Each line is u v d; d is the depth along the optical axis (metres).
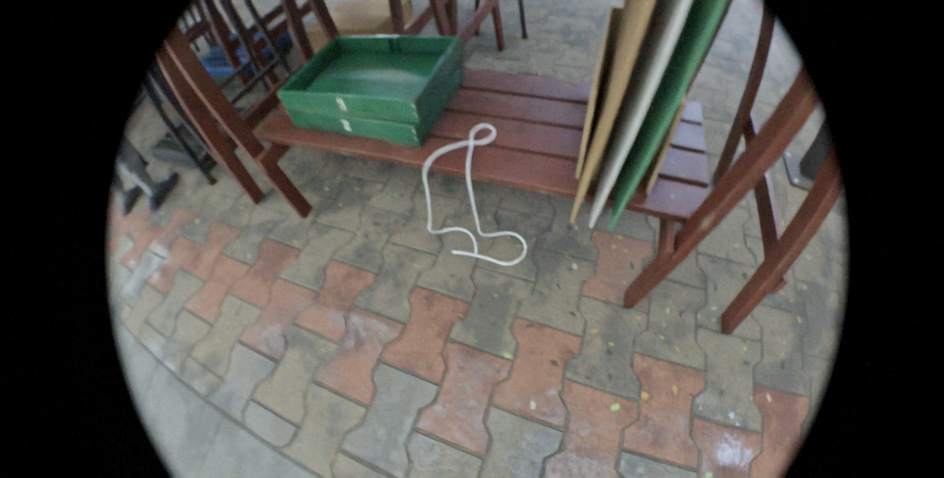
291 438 0.682
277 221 1.038
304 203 1.016
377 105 0.699
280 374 0.765
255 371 0.773
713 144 1.026
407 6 1.388
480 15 1.168
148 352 0.826
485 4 1.186
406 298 0.842
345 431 0.685
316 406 0.717
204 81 0.675
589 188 0.630
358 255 0.931
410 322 0.805
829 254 0.768
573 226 0.908
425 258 0.901
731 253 0.810
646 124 0.487
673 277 0.795
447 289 0.843
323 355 0.782
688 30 0.360
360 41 0.882
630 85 0.523
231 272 0.948
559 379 0.700
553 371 0.710
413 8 1.872
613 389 0.676
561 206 0.949
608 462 0.605
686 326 0.727
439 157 0.722
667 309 0.754
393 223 0.980
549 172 0.664
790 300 0.722
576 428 0.645
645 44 0.461
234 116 0.763
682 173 0.628
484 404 0.689
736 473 0.554
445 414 0.686
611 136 0.610
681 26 0.396
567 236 0.892
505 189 1.006
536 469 0.613
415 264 0.894
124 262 1.038
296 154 1.217
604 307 0.774
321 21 0.948
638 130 0.537
